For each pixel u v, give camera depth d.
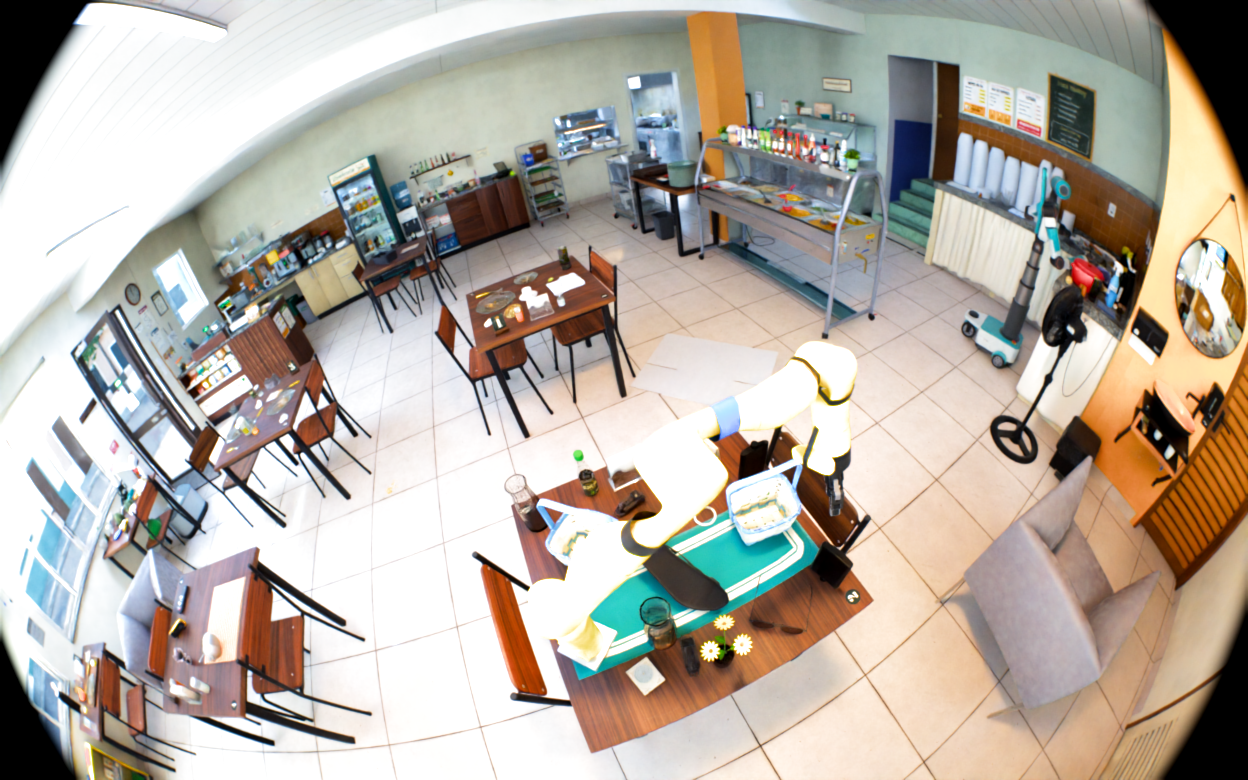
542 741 1.258
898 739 0.960
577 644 0.777
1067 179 1.692
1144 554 0.799
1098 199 1.436
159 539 1.695
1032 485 1.525
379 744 1.215
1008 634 0.830
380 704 1.374
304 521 2.296
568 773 1.146
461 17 1.964
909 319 2.822
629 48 5.031
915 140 3.732
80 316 1.311
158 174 1.365
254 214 4.181
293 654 1.152
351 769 1.089
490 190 5.373
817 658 1.331
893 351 2.577
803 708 1.192
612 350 2.435
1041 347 1.677
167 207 1.653
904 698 1.079
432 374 3.338
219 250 4.123
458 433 2.714
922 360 2.453
